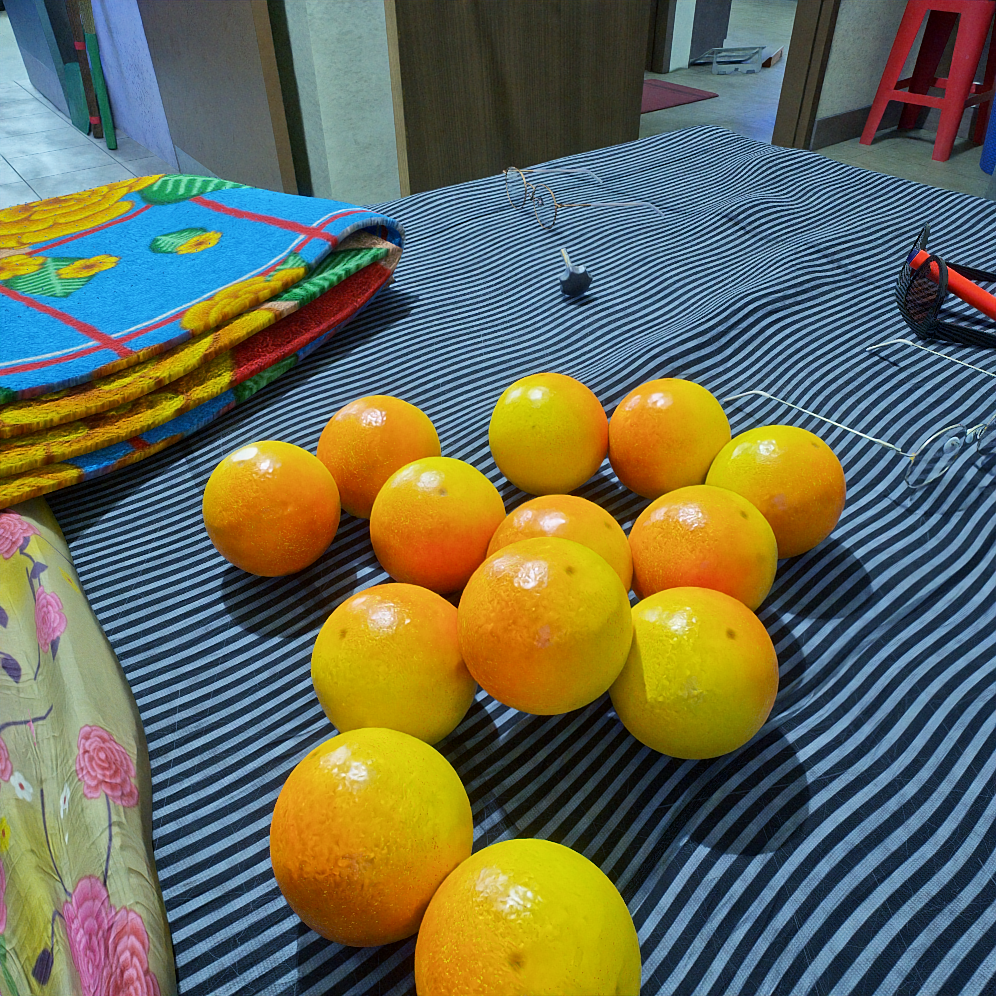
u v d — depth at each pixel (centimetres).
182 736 38.2
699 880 32.5
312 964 30.3
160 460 55.6
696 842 33.8
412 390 62.3
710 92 340.1
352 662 33.4
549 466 47.5
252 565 43.3
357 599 35.5
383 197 188.9
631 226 88.6
